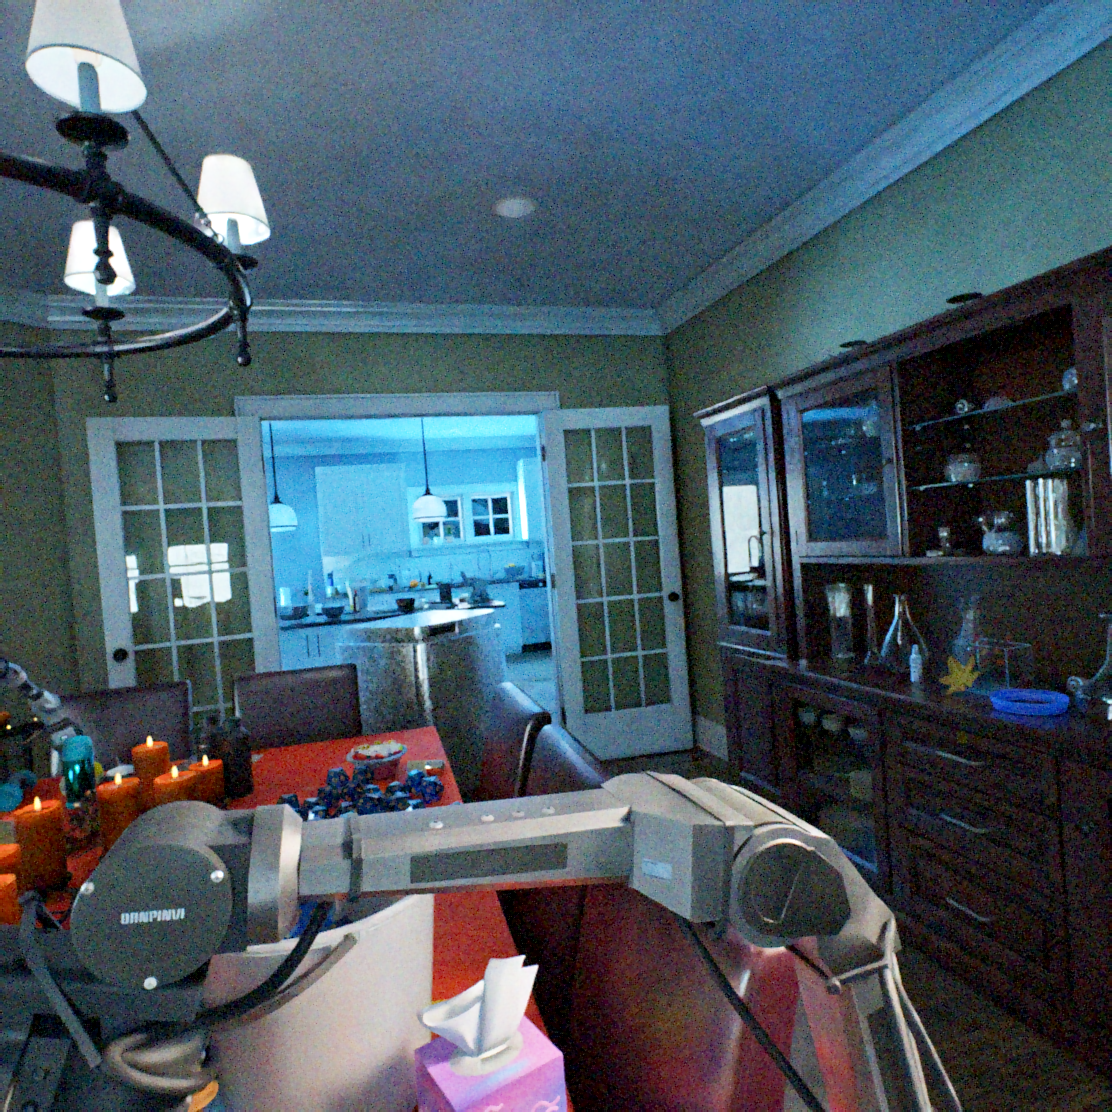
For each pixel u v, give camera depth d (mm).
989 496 2394
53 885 1350
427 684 3757
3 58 1907
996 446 2354
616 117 2388
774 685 2916
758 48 2096
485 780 1827
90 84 889
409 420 7655
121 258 1521
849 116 2487
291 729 2418
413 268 3537
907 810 2264
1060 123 2107
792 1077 412
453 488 9201
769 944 345
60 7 845
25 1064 274
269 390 3914
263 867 292
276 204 2799
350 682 2502
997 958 1980
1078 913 1752
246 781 1872
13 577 3418
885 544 2422
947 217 2504
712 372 4082
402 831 322
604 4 1876
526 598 8874
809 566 2939
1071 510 2133
